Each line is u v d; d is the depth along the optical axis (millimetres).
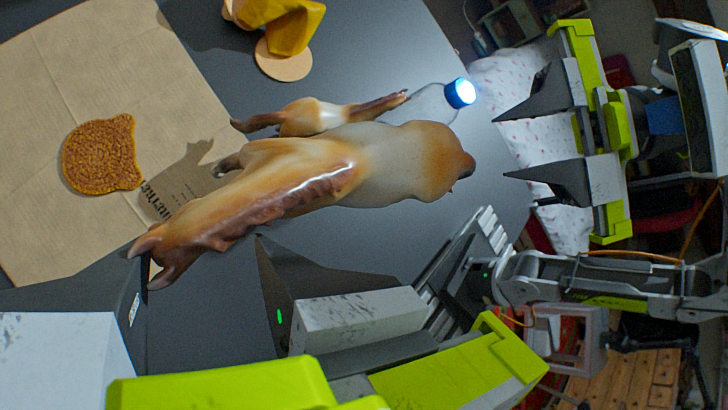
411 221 583
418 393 71
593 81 209
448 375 79
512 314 1962
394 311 82
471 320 588
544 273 463
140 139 305
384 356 78
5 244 178
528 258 495
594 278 409
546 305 2012
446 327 551
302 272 92
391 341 84
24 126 199
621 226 221
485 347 94
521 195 855
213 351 336
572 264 449
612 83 2288
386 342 83
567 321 2524
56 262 221
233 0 354
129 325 56
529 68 1725
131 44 294
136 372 55
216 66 380
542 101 206
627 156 200
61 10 221
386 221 547
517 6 1929
